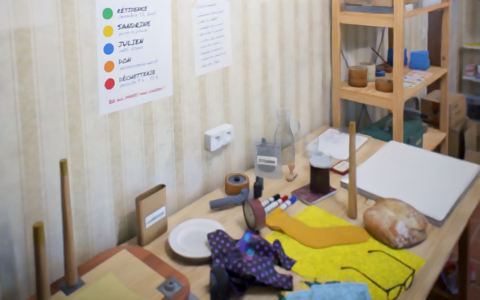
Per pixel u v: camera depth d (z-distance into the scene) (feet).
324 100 7.559
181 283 3.581
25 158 3.708
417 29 10.970
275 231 4.530
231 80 5.685
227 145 5.679
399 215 4.310
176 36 4.937
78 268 3.801
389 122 7.558
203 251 4.175
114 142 4.374
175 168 5.009
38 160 3.794
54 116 3.888
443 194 5.000
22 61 3.656
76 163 4.069
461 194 5.050
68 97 3.981
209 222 4.589
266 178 5.674
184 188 5.130
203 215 4.877
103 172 4.292
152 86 4.702
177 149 5.021
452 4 13.478
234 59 5.713
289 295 3.545
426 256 4.106
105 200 4.323
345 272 3.905
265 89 6.254
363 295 3.310
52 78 3.859
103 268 3.791
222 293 3.601
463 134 10.129
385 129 7.496
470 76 13.761
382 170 5.610
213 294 3.205
